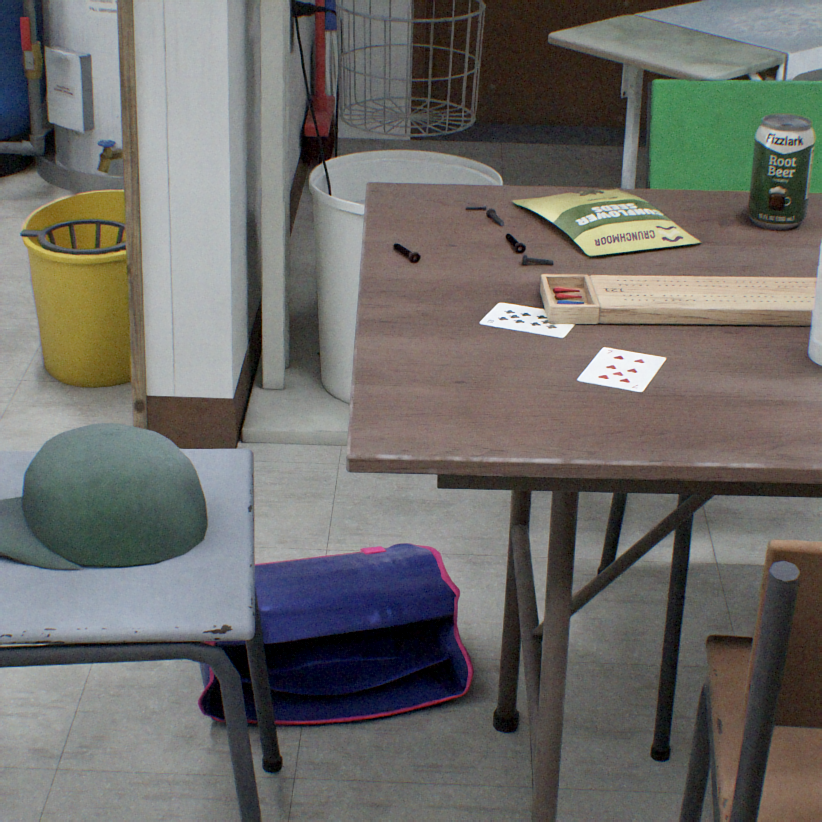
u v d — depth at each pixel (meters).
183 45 3.041
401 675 2.612
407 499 3.181
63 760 2.487
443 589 2.624
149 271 3.202
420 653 2.684
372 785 2.454
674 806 2.430
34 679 2.658
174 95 3.075
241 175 3.303
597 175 4.817
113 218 3.775
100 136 4.555
